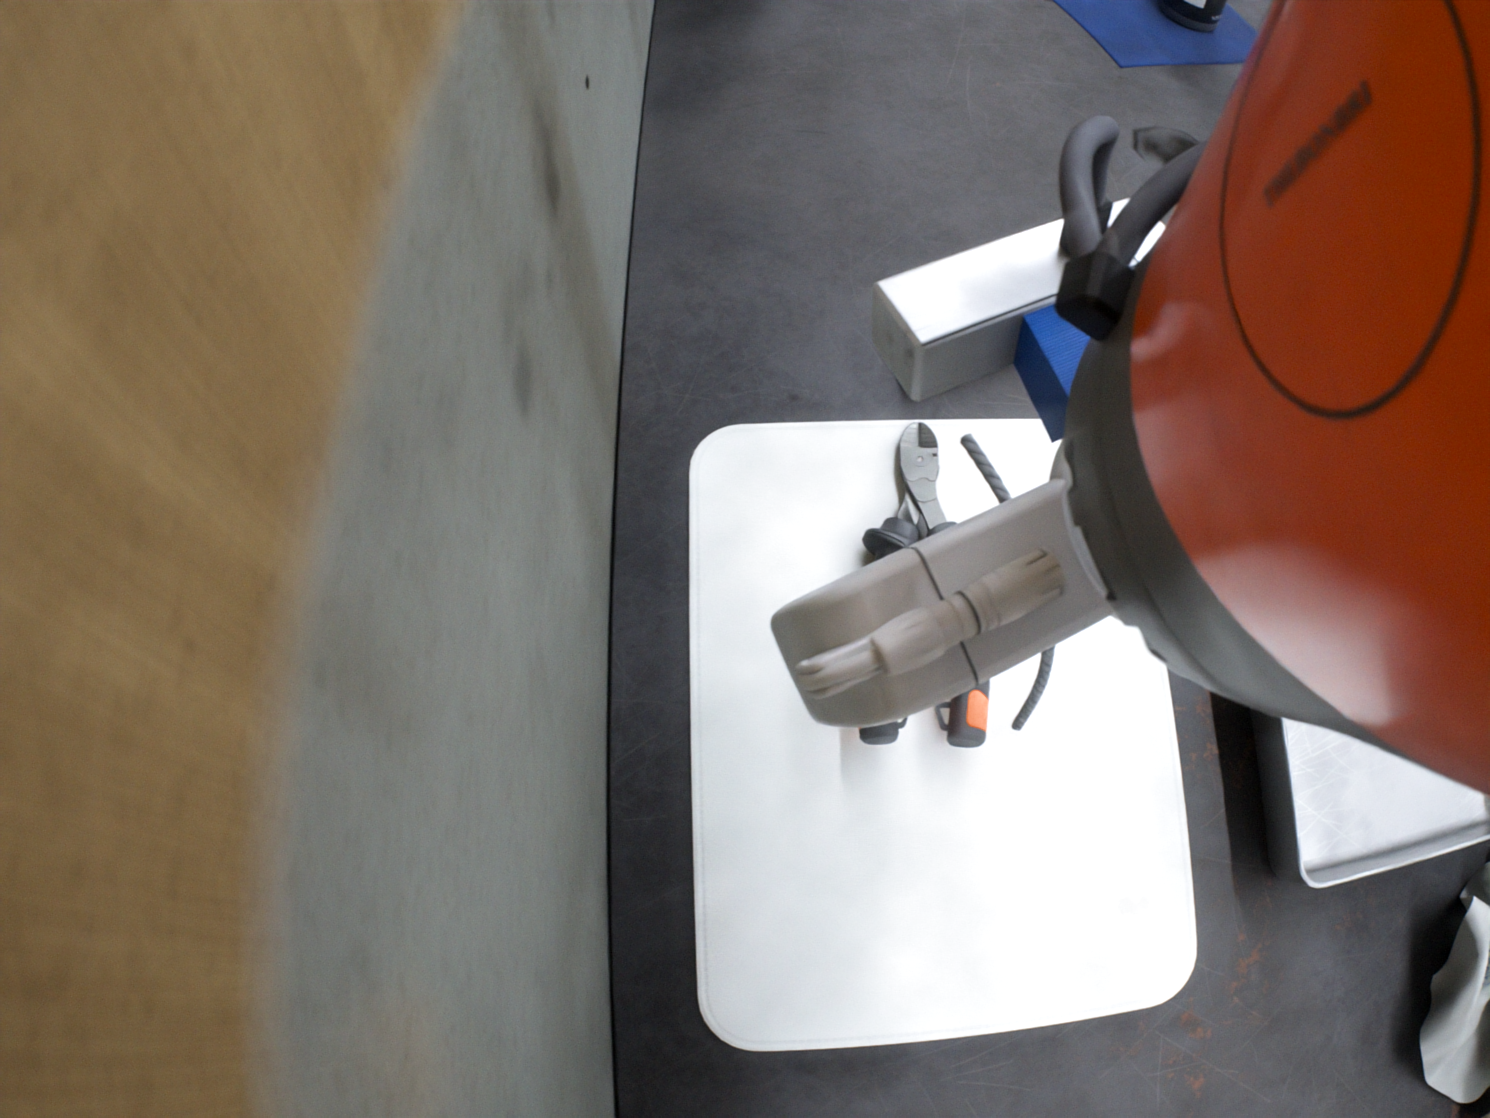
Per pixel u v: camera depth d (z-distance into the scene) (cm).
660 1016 41.1
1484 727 6.2
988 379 55.3
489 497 27.8
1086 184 15.4
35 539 7.8
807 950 42.1
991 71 68.3
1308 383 7.2
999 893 43.0
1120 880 43.1
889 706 20.5
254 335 13.2
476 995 22.5
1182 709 47.0
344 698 16.7
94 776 8.6
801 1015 40.7
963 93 66.8
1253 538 9.4
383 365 19.1
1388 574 6.6
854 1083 39.7
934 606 18.9
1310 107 6.4
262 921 12.3
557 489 37.8
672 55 68.8
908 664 18.6
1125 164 63.9
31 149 6.8
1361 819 43.6
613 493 52.9
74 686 8.4
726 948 42.1
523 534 32.0
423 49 19.7
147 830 9.6
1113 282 14.0
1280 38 7.0
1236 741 46.2
